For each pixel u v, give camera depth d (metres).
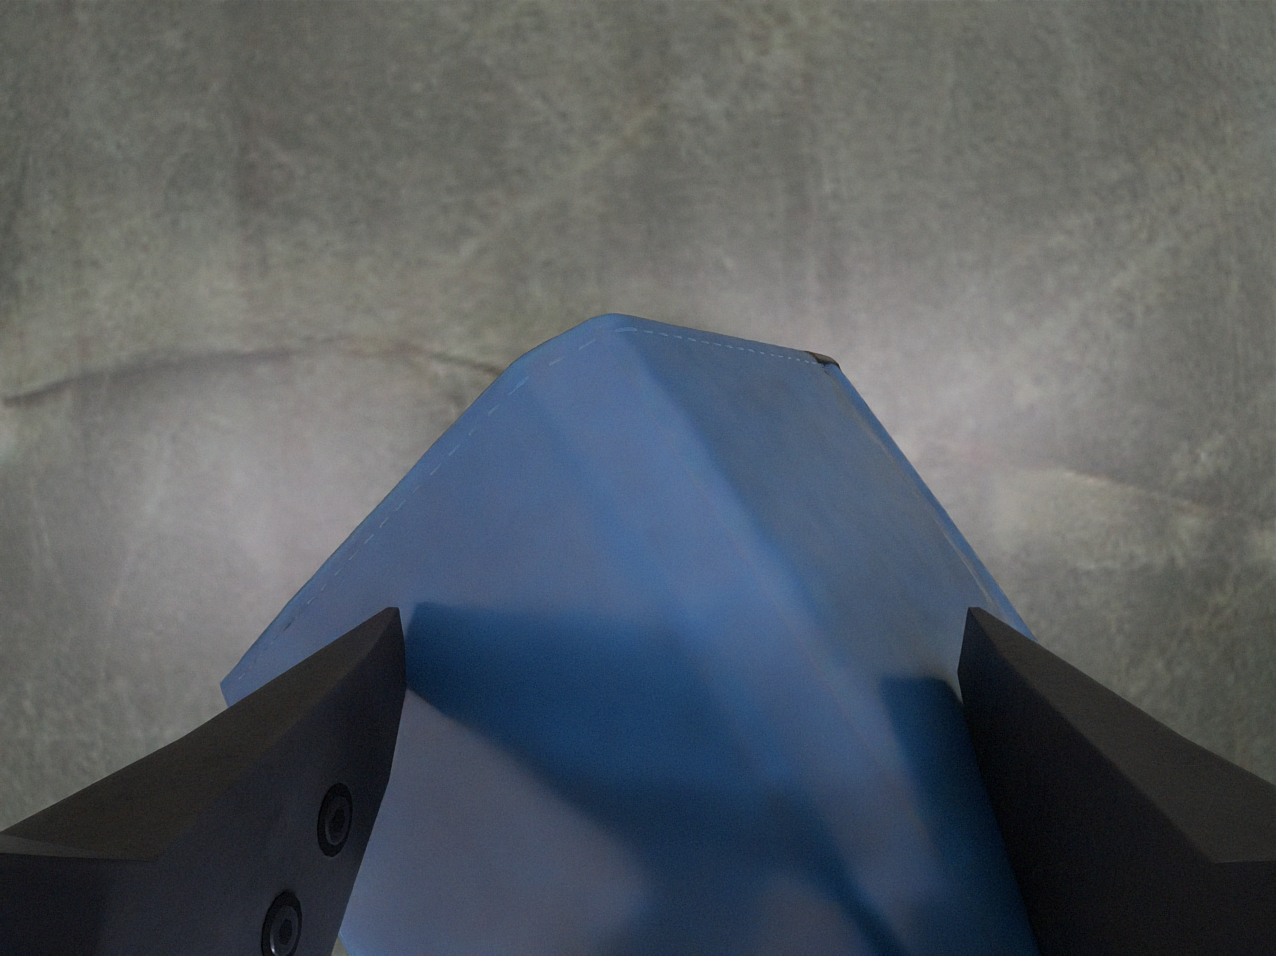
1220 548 0.254
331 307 0.233
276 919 0.089
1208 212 0.244
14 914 0.054
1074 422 0.247
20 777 0.240
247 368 0.233
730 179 0.235
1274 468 0.253
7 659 0.236
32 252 0.226
